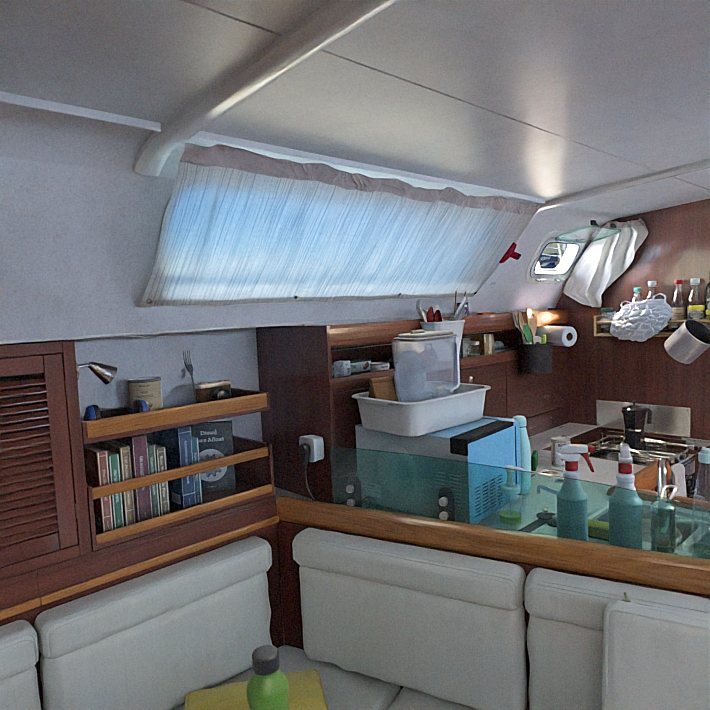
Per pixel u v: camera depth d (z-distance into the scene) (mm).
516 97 1202
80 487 1507
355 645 1721
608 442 2970
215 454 1962
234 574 1715
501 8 854
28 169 1167
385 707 1654
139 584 1552
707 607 1280
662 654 1206
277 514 1939
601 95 1231
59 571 1474
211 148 1274
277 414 2143
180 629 1612
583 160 1737
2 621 1392
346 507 1821
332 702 1649
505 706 1516
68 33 819
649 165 1870
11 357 1396
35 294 1311
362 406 1862
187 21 817
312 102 1132
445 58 999
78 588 1496
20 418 1409
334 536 1773
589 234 2913
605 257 2876
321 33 842
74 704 1425
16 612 1398
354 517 1791
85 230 1305
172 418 1679
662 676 1201
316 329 1936
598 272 2903
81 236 1307
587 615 1372
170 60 920
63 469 1477
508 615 1494
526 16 883
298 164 1440
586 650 1394
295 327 2018
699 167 1876
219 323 1697
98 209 1298
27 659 1339
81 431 1506
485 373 2546
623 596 1347
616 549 1435
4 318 1296
